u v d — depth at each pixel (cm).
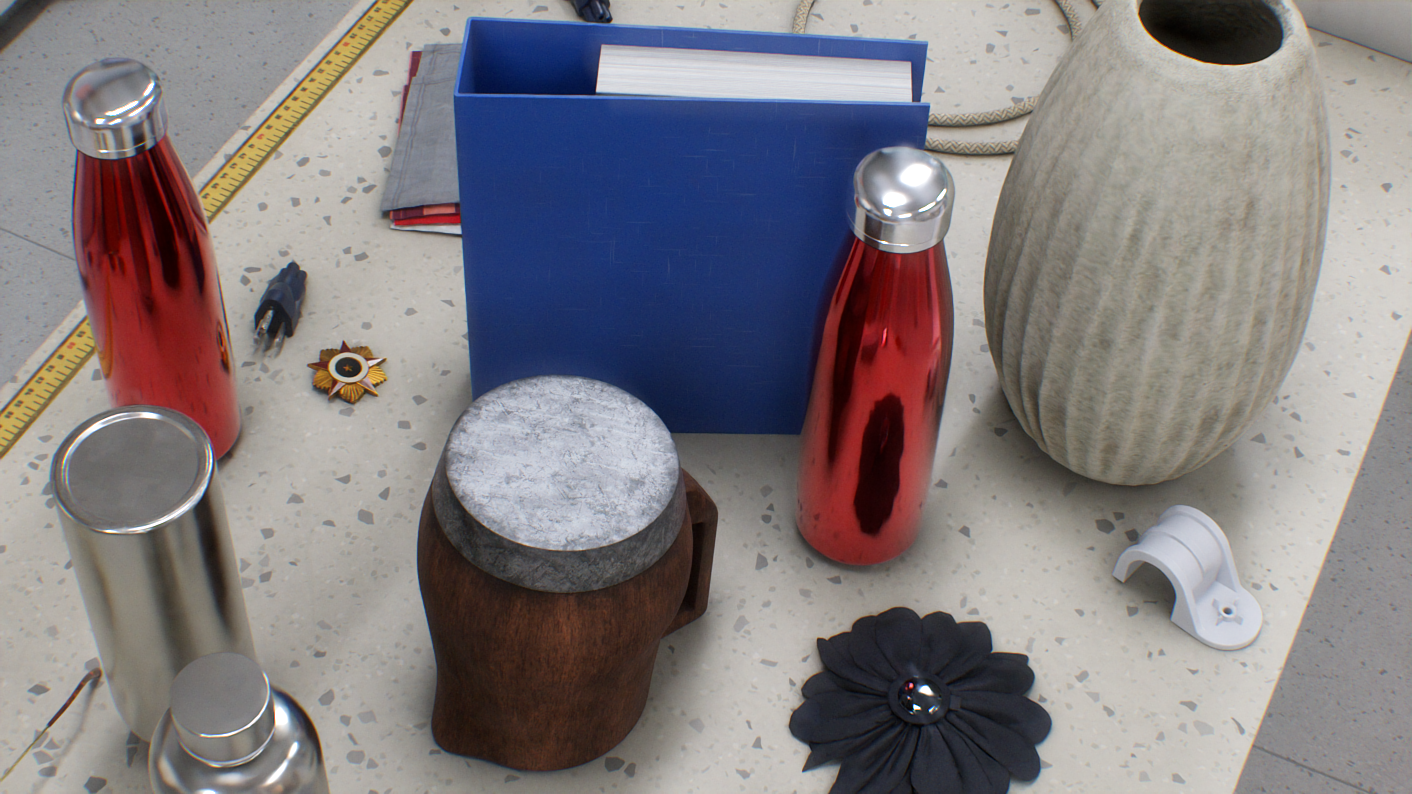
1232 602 122.9
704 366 125.8
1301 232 113.0
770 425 129.6
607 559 103.2
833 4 155.5
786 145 113.7
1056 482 128.6
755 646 120.6
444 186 139.8
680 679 119.0
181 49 285.4
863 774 114.8
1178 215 110.2
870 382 112.3
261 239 138.9
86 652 118.6
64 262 260.4
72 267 259.9
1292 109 108.8
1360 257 141.4
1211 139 108.1
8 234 263.0
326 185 142.2
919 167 106.8
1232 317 114.3
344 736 115.9
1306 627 232.6
